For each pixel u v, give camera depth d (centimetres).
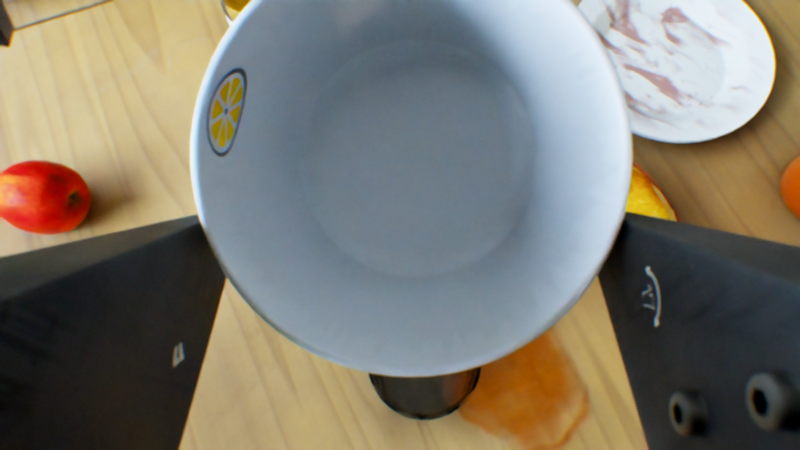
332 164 18.8
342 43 15.8
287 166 16.9
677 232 9.7
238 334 50.7
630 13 61.5
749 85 57.1
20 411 6.1
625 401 48.8
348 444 47.7
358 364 11.2
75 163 56.2
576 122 13.3
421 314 14.7
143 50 60.6
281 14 11.5
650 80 58.9
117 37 61.1
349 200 18.9
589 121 12.3
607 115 11.1
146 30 61.4
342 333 12.3
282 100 15.1
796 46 60.8
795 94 58.8
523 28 12.9
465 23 15.0
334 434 47.9
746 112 55.7
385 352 11.9
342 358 11.2
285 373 49.6
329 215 18.9
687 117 56.8
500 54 16.0
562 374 49.5
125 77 59.5
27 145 56.8
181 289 10.3
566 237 13.1
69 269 7.2
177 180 55.6
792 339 6.3
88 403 7.3
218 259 11.0
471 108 18.4
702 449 8.3
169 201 54.9
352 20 14.4
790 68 59.9
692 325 8.5
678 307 8.9
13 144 56.9
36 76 59.5
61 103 58.4
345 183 18.8
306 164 18.5
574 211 13.3
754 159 56.4
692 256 8.5
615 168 11.0
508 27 13.6
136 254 8.6
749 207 54.7
